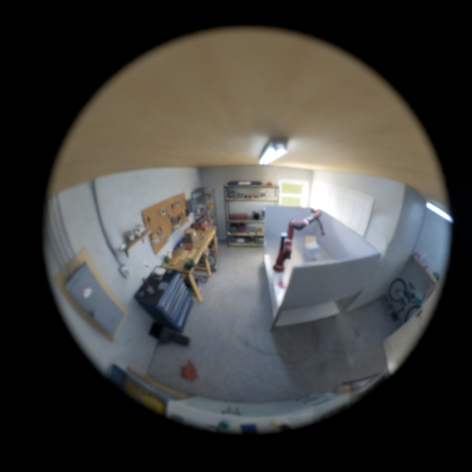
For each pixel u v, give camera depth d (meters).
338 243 1.922
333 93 0.123
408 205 0.651
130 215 1.137
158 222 1.729
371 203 1.250
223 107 0.280
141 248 1.348
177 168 2.152
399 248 0.939
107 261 0.742
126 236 1.075
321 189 2.865
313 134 0.475
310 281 1.033
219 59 0.067
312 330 1.491
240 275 2.859
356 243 1.441
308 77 0.100
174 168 2.046
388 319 0.950
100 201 0.646
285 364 1.031
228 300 2.213
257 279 2.738
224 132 0.554
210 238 2.855
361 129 0.231
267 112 0.321
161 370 0.702
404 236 0.846
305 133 0.488
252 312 1.971
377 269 1.096
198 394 0.512
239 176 3.447
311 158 1.272
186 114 0.281
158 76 0.062
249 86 0.170
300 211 2.704
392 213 0.857
